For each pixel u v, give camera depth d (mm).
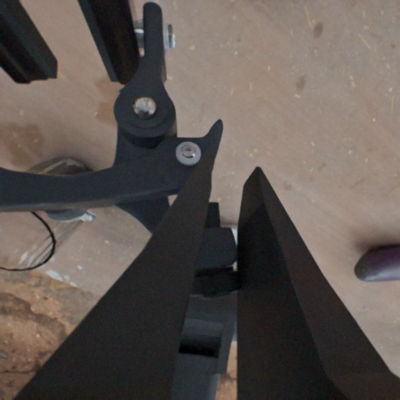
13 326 1325
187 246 54
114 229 328
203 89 273
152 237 52
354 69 283
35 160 283
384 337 488
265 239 72
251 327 74
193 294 77
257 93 281
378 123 311
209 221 84
